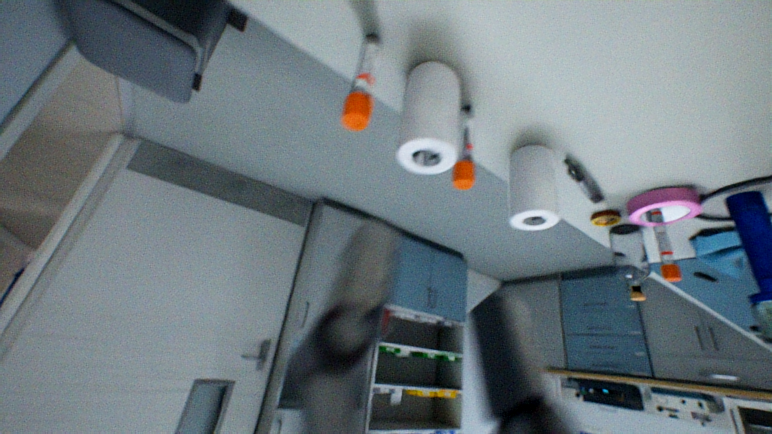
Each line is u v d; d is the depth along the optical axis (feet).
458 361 8.200
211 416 5.535
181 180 5.872
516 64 0.783
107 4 2.252
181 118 5.078
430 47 0.767
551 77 0.805
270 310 6.145
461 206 6.719
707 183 1.132
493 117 0.951
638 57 0.737
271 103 4.534
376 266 0.253
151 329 5.070
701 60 0.732
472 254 9.341
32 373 4.309
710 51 0.712
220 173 6.298
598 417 9.451
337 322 0.193
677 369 7.031
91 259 4.907
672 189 1.168
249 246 6.242
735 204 1.162
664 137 0.953
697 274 1.883
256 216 6.478
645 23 0.670
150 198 5.531
